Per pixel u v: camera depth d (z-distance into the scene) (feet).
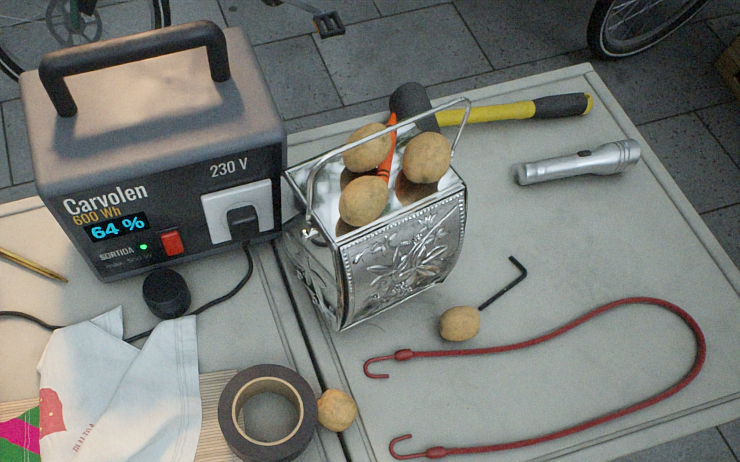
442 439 1.916
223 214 1.874
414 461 1.887
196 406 1.920
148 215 1.800
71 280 2.163
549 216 2.270
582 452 1.898
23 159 5.443
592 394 1.977
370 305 1.821
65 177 1.578
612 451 1.898
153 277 2.004
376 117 2.478
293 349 2.049
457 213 1.676
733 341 2.054
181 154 1.615
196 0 6.317
